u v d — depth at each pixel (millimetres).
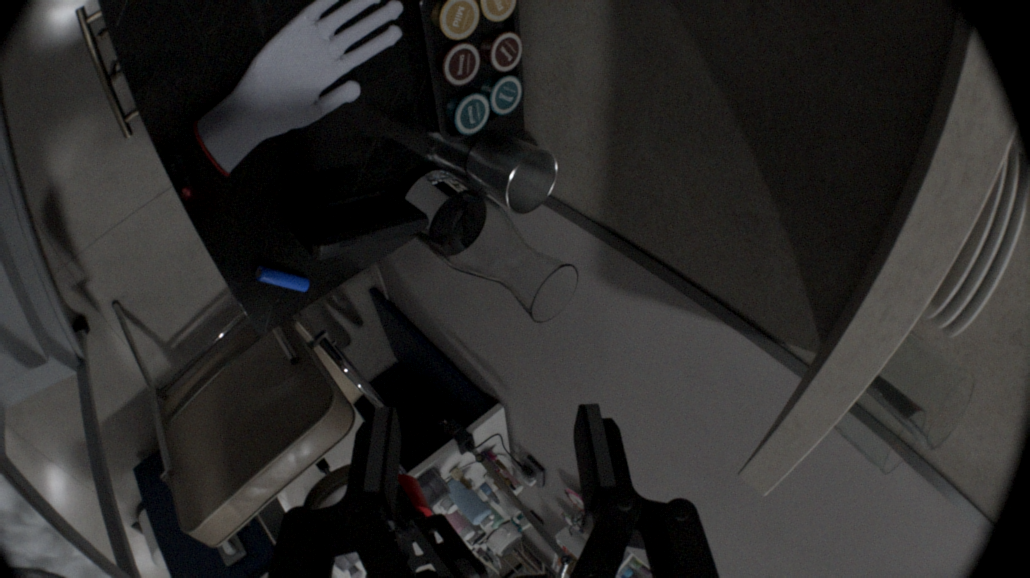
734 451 707
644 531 139
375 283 1890
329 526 138
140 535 1624
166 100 341
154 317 1293
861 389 240
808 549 650
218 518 763
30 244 740
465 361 1558
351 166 526
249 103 378
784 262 468
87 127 868
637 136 545
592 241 729
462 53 497
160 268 1236
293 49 384
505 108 586
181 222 1220
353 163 525
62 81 749
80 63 764
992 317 265
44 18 618
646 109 510
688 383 721
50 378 896
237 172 433
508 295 1055
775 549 734
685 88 452
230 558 1167
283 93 399
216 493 779
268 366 985
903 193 273
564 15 514
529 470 1572
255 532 1250
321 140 481
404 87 512
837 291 424
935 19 201
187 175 395
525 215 833
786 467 333
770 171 425
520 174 679
